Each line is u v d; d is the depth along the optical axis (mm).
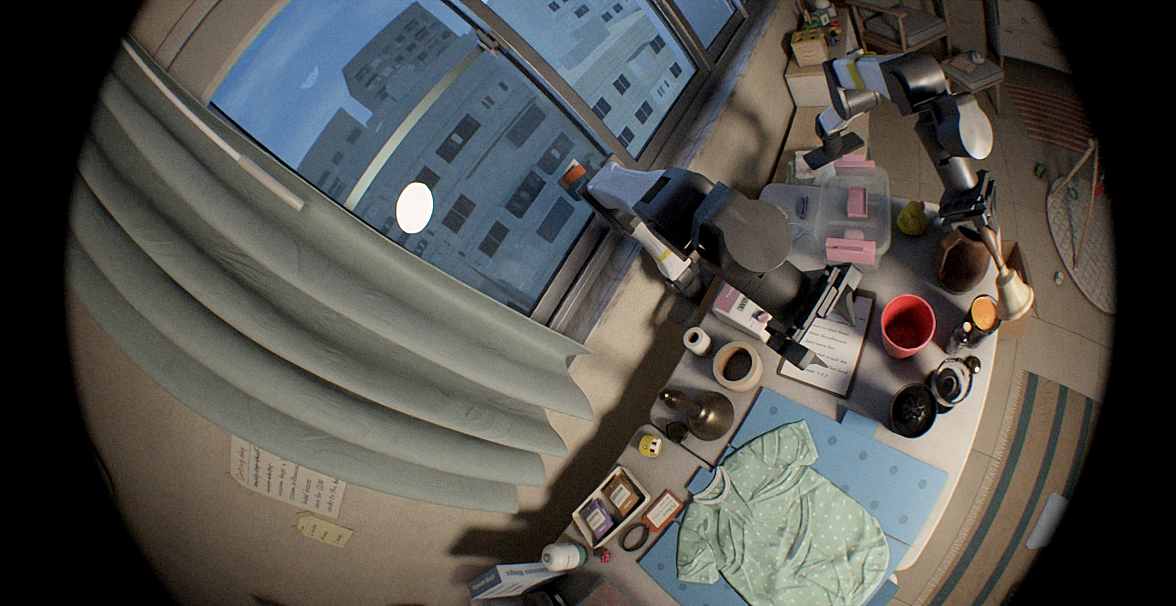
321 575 430
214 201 183
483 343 526
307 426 346
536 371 585
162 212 150
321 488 451
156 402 174
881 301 469
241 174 266
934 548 349
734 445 546
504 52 596
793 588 299
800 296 260
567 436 846
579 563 561
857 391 433
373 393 350
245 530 297
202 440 258
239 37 201
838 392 457
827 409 460
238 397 259
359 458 389
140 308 106
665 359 1021
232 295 226
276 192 245
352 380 335
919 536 203
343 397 369
